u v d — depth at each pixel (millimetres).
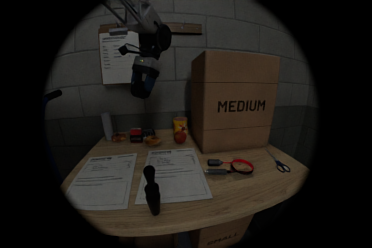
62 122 725
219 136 527
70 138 763
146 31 351
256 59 452
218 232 556
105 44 609
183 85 794
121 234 244
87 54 650
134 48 640
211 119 501
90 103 729
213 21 712
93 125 768
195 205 305
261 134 551
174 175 415
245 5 706
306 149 1029
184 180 392
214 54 432
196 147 597
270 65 465
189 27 687
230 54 437
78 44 623
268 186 345
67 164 808
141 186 367
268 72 472
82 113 736
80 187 343
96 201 302
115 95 743
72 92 691
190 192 346
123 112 779
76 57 641
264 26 765
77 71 664
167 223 259
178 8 662
